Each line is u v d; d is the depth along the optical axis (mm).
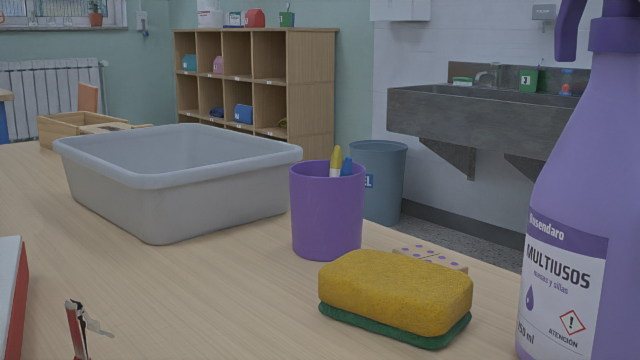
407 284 414
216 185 600
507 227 2492
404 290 403
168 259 547
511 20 2313
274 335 410
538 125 1824
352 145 2832
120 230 626
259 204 651
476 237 2614
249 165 615
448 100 2088
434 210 2790
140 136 809
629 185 296
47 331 412
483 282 498
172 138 844
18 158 983
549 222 333
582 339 320
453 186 2690
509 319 433
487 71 2425
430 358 381
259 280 502
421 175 2835
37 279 500
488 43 2416
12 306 373
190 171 567
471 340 403
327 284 427
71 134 967
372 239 602
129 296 469
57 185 809
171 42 4755
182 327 421
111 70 4499
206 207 600
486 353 387
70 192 774
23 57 4065
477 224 2602
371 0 2715
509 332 414
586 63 2102
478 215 2604
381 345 397
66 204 720
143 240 587
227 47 3446
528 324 359
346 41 3098
